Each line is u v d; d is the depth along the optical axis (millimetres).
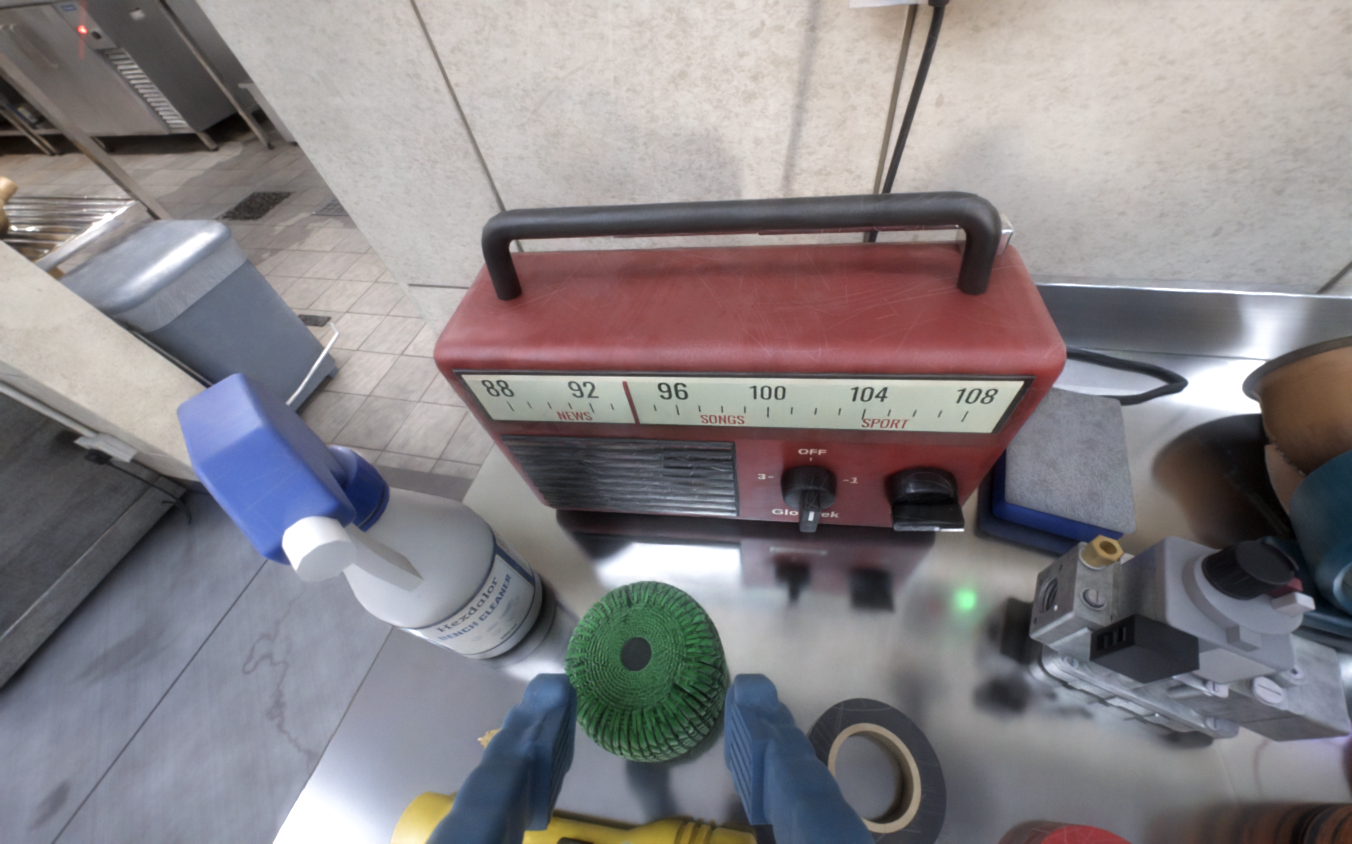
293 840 245
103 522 1279
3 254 940
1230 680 192
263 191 2791
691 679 206
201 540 1370
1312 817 213
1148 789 224
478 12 305
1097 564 221
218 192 2847
